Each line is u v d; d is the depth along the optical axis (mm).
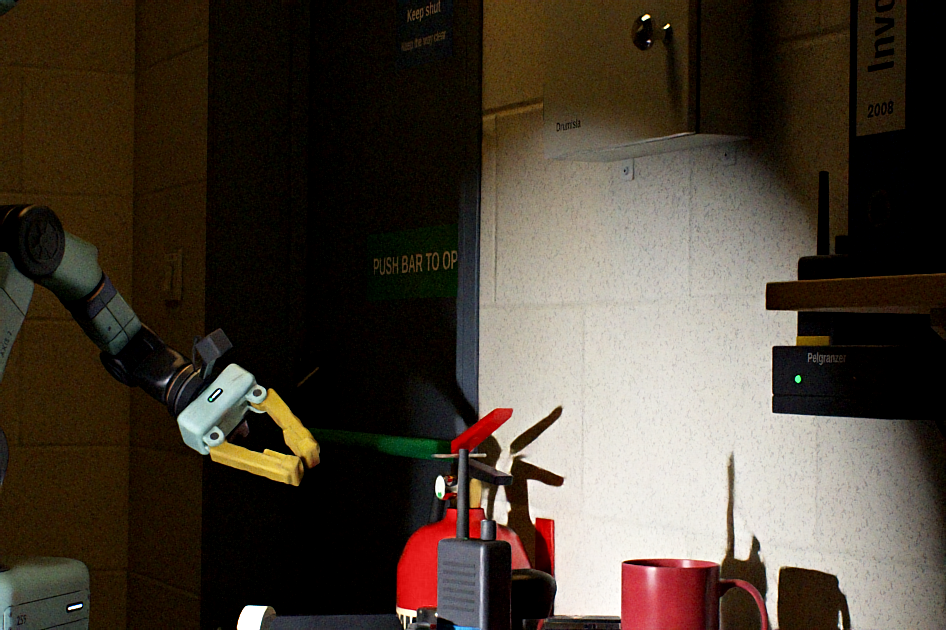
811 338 1827
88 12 3938
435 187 3069
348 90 3390
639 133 2058
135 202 3952
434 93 3078
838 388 1768
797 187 1943
